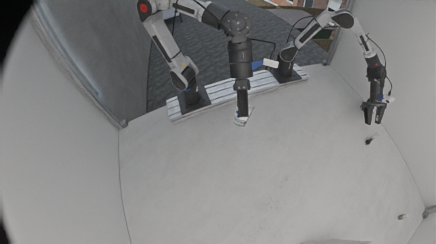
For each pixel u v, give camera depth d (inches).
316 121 24.68
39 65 6.28
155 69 89.88
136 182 20.28
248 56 12.77
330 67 32.22
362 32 13.64
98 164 16.24
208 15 10.78
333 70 31.70
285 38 105.70
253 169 21.18
